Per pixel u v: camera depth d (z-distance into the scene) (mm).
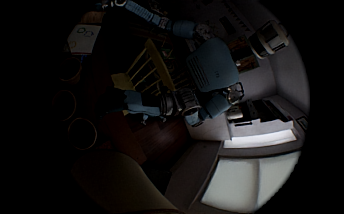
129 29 1210
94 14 218
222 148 1239
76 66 188
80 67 182
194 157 1341
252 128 997
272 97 1849
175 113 210
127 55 1144
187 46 2567
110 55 929
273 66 1547
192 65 454
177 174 1079
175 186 863
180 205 563
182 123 1749
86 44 238
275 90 1814
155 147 1180
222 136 1340
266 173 464
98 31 283
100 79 312
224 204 423
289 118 638
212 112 469
